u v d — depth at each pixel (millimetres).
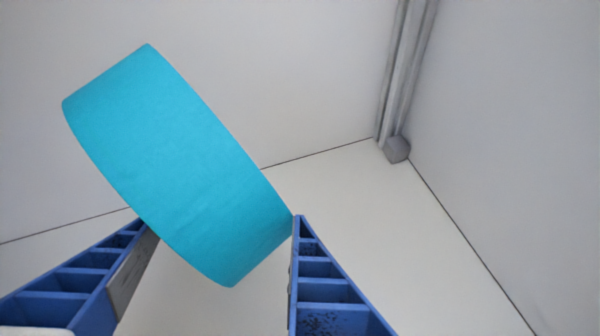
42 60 298
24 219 422
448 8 348
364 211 457
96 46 304
